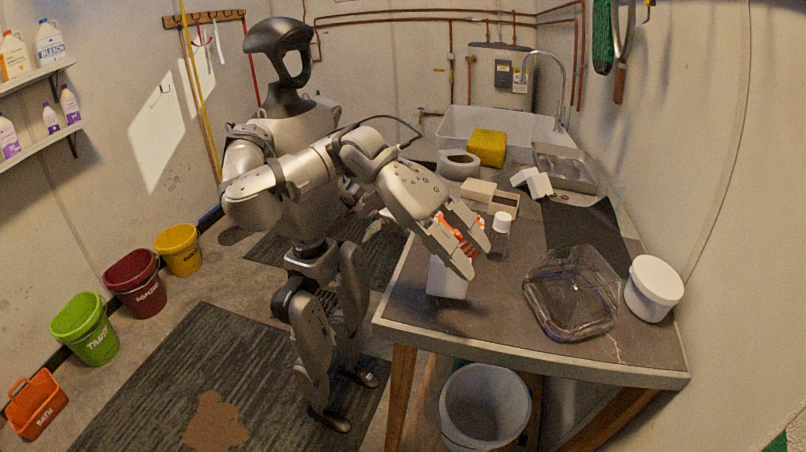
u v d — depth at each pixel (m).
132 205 1.902
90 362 1.444
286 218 0.693
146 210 2.011
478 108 1.539
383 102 2.799
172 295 1.943
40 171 1.294
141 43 1.654
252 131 0.541
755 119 0.124
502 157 0.849
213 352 1.538
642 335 0.344
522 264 0.538
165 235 2.115
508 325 0.436
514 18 1.673
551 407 0.875
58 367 1.472
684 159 0.346
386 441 0.824
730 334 0.180
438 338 0.448
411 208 0.372
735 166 0.192
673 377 0.267
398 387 0.623
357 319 1.057
